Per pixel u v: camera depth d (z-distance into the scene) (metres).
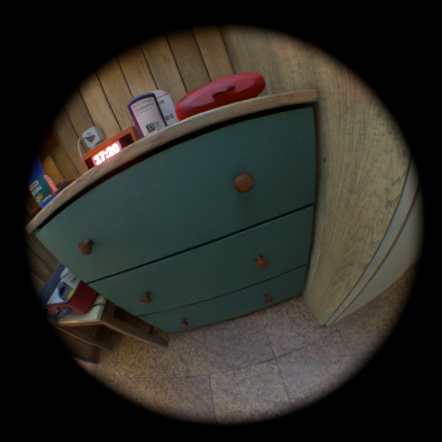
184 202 0.255
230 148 0.216
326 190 0.278
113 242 0.273
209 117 0.181
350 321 0.463
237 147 0.217
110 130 0.438
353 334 0.418
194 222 0.282
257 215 0.299
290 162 0.245
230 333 0.610
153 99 0.260
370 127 0.129
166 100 0.339
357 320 0.451
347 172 0.205
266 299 0.490
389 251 0.162
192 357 0.555
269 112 0.304
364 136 0.145
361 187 0.187
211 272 0.379
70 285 0.408
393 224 0.145
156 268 0.337
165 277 0.361
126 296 0.388
